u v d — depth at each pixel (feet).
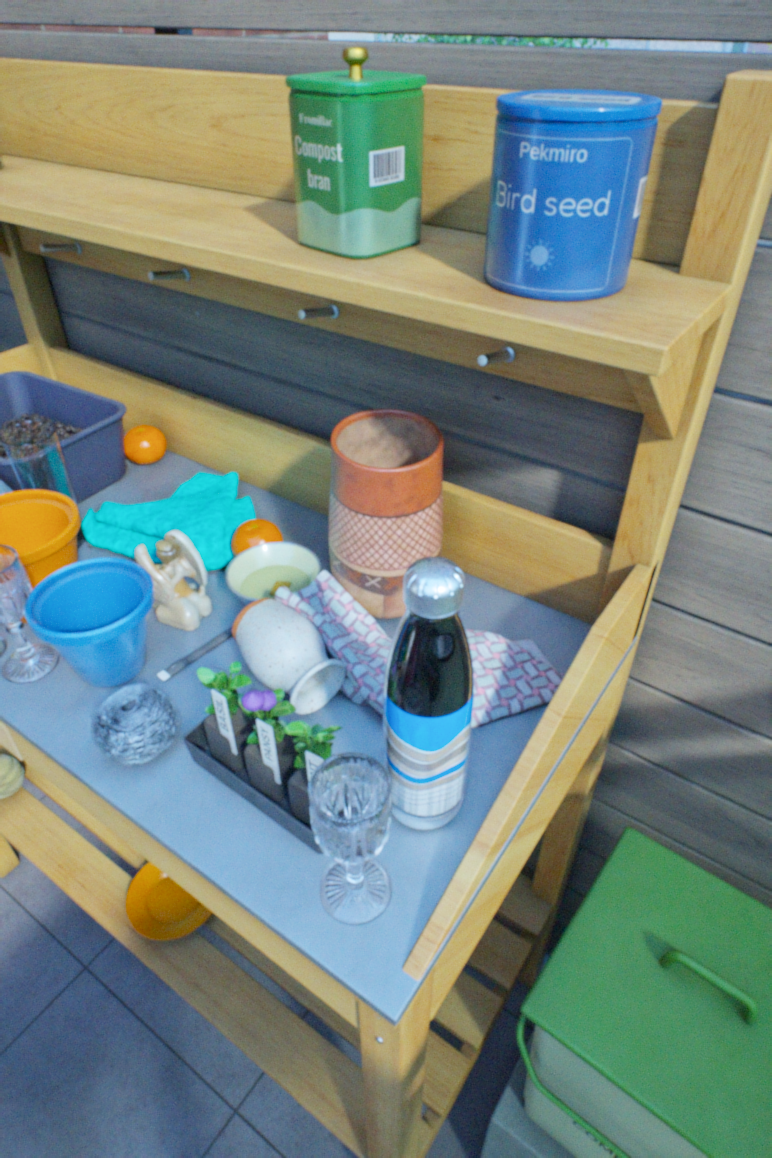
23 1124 3.957
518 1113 3.169
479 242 2.152
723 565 2.421
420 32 2.108
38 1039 4.279
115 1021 4.352
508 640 2.568
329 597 2.642
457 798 1.992
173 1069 4.156
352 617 2.630
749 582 2.398
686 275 1.885
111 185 2.818
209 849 2.014
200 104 2.582
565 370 2.268
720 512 2.331
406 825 2.069
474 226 2.226
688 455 2.189
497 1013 3.463
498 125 1.631
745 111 1.639
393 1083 2.073
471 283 1.850
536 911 3.812
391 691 1.749
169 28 2.606
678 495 2.304
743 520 2.301
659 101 1.565
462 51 2.067
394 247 2.059
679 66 1.795
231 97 2.492
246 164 2.601
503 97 1.636
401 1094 2.103
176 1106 4.018
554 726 2.032
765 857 2.989
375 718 2.374
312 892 1.916
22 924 4.809
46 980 4.535
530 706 2.372
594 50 1.883
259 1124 3.952
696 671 2.708
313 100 1.843
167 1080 4.114
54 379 4.025
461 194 2.197
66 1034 4.299
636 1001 2.484
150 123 2.761
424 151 2.195
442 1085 3.207
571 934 2.661
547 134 1.535
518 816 2.032
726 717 2.737
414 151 1.961
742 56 1.716
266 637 2.328
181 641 2.661
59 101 2.982
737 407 2.133
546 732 2.027
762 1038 2.394
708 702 2.749
